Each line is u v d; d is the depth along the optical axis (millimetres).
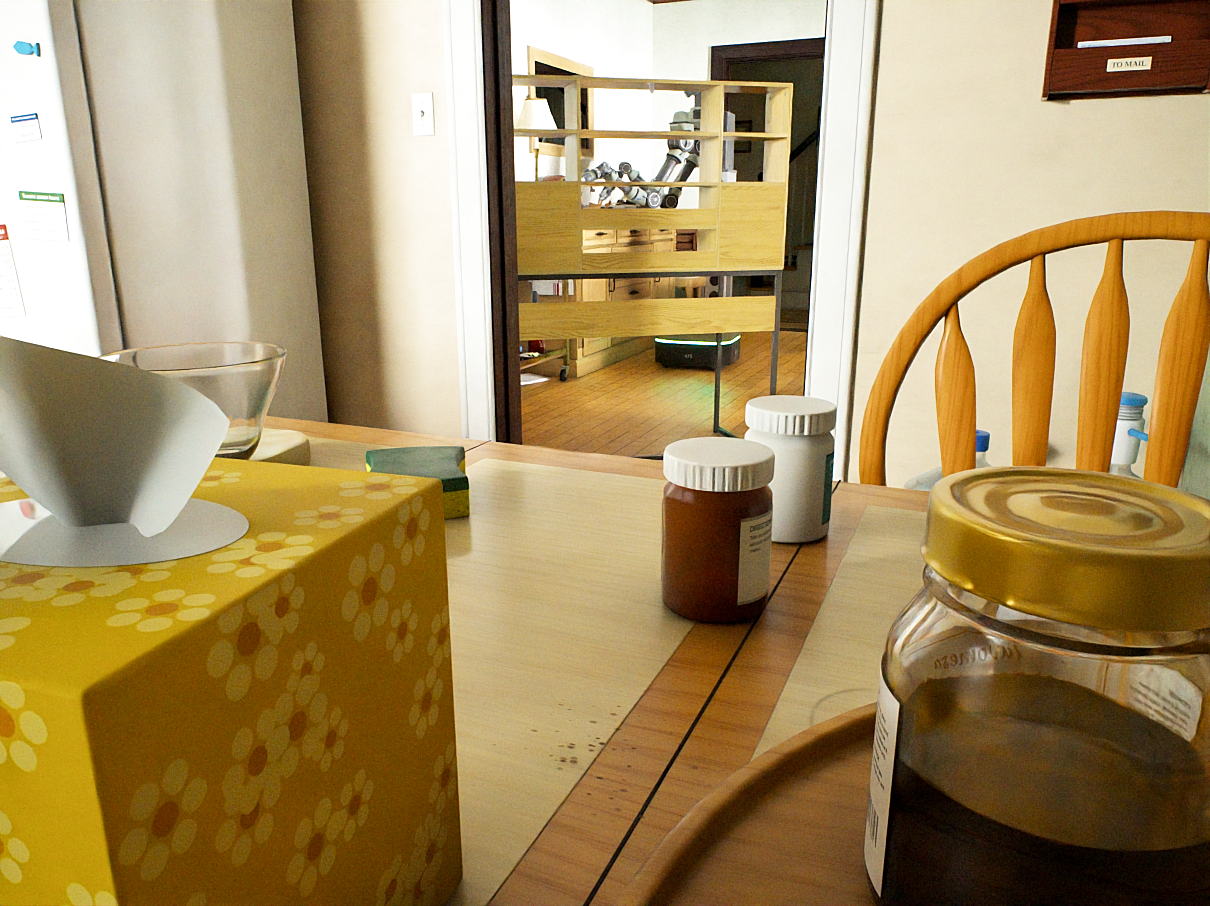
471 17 2341
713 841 226
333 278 2755
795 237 9289
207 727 154
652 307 3076
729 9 6653
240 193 2396
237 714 162
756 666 390
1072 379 1994
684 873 214
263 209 2476
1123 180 1864
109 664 137
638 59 6719
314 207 2718
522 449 745
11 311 2146
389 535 208
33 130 1965
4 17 1920
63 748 134
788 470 518
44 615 154
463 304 2565
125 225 2091
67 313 2071
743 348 6194
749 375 5186
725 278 5265
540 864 272
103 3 1984
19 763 138
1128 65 1757
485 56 2377
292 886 182
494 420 2636
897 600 454
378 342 2745
